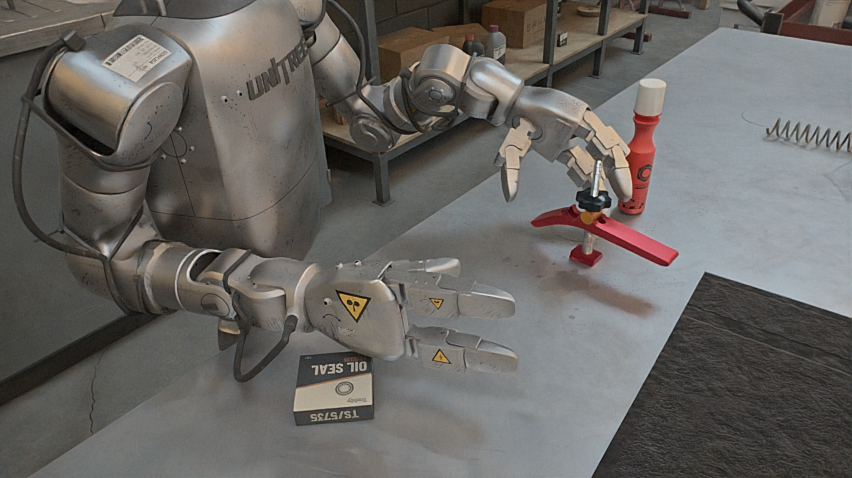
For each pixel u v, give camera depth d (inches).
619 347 22.27
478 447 18.99
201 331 74.11
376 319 19.39
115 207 21.00
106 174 19.74
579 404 20.22
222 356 22.54
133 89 18.24
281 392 21.05
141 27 19.73
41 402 65.97
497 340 22.75
